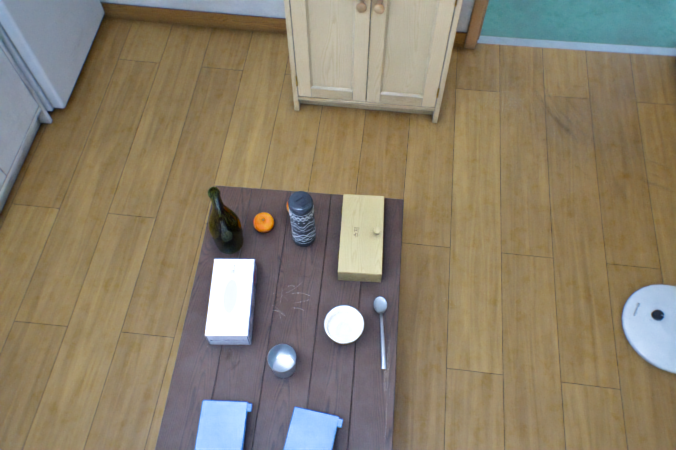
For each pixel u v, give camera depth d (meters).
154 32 2.822
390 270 1.870
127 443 1.953
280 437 1.637
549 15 2.855
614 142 2.504
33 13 2.269
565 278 2.215
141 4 2.784
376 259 1.824
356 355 1.742
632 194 2.384
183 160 2.477
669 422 1.975
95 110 2.604
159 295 2.194
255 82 2.675
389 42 2.230
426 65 2.303
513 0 2.905
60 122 2.574
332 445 1.560
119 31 2.826
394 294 1.831
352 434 1.639
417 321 2.139
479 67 2.707
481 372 2.052
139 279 2.225
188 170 2.454
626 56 2.727
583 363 2.066
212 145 2.513
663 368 2.041
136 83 2.675
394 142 2.514
